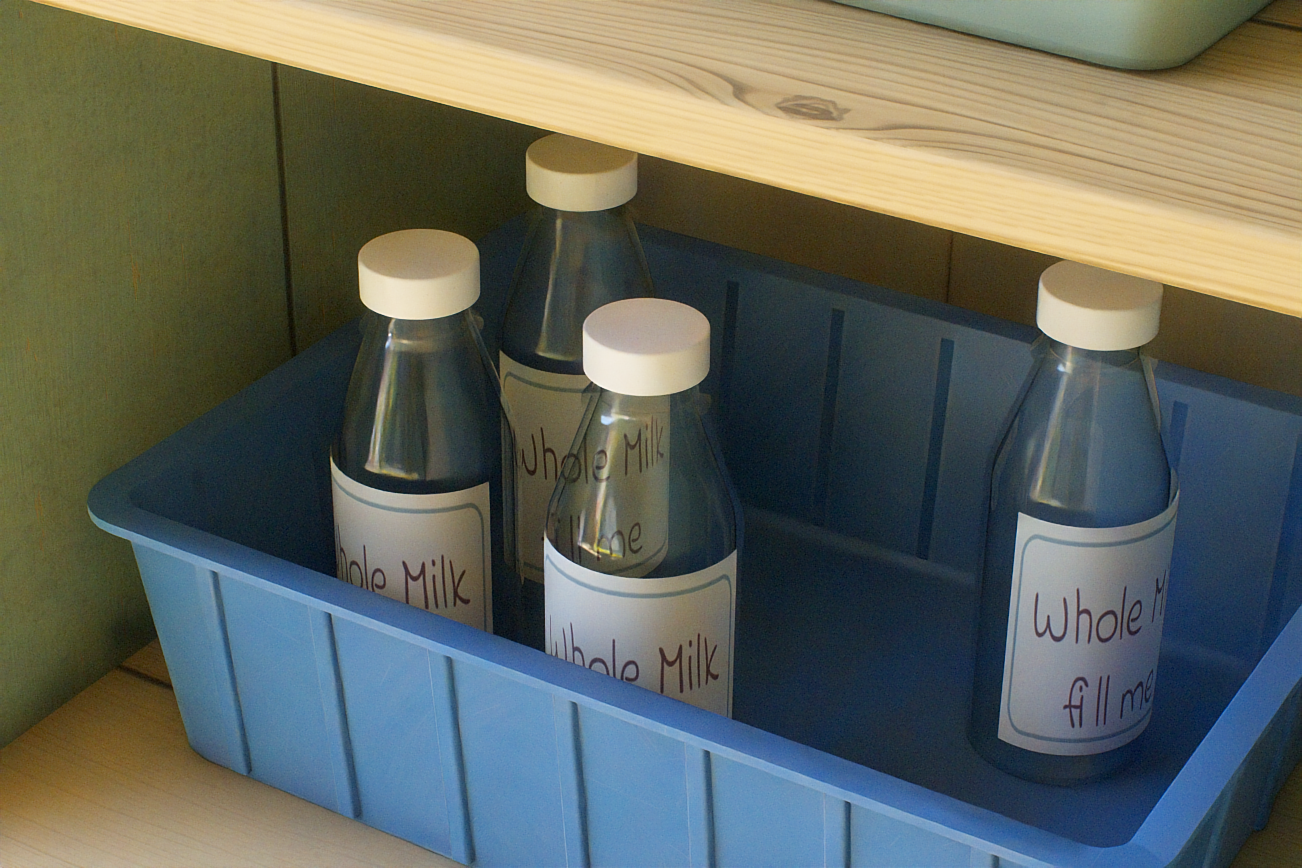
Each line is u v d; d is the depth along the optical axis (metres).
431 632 0.893
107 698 1.064
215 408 1.029
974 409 1.107
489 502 0.978
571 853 0.924
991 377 1.097
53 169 0.969
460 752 0.932
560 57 0.673
